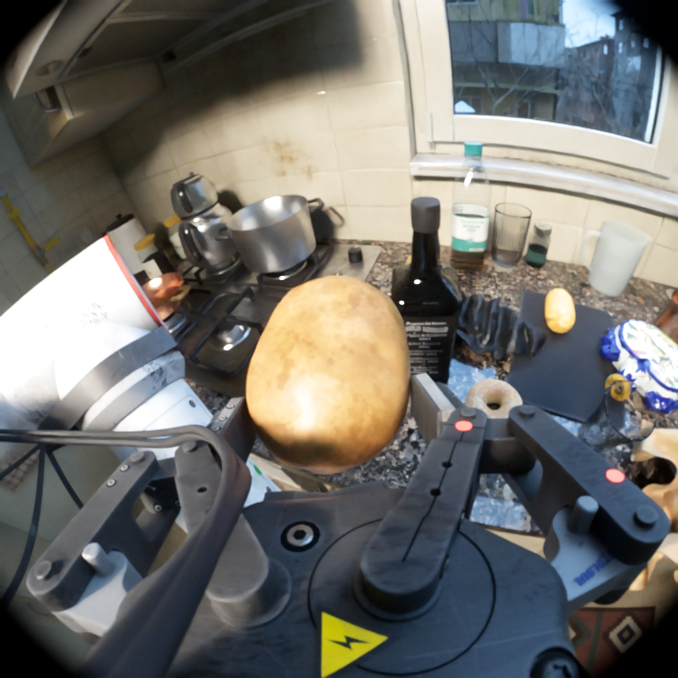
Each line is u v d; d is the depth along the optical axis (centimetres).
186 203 59.2
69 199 76.8
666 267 44.1
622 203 42.2
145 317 19.8
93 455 99.9
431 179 59.7
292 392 10.3
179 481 6.1
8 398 13.2
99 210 89.8
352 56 44.7
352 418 10.1
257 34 44.9
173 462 8.5
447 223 66.0
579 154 43.7
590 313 45.6
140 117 69.8
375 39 40.6
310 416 10.0
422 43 41.1
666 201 34.1
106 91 45.2
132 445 11.7
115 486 6.5
